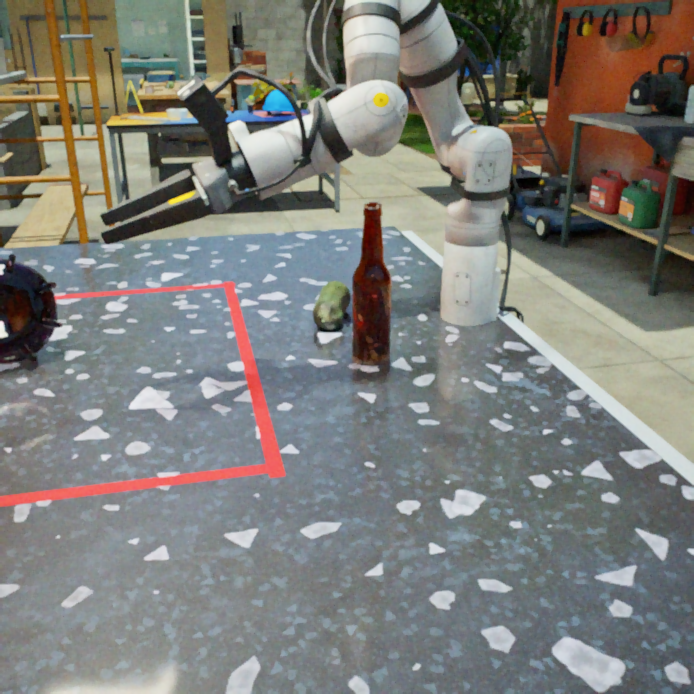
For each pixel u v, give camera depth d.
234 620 0.629
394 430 0.929
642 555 0.706
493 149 1.141
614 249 4.782
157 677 0.573
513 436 0.915
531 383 1.053
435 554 0.708
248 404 0.995
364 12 0.877
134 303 1.368
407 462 0.860
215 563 0.696
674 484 0.817
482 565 0.693
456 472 0.840
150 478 0.830
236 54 12.198
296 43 14.851
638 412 2.729
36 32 10.719
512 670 0.579
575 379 1.072
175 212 0.811
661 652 0.596
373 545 0.721
